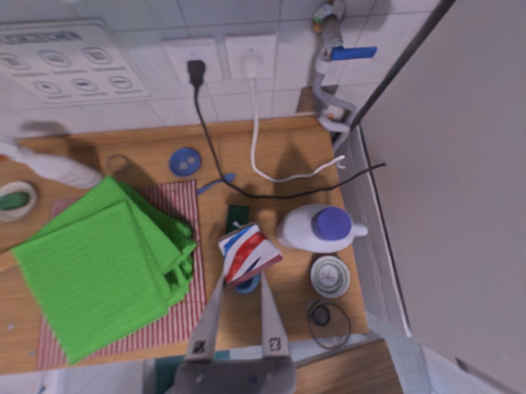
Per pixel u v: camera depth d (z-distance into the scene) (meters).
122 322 0.386
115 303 0.387
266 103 0.504
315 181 0.569
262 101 0.495
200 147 0.592
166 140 0.597
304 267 0.511
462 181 0.298
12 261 0.476
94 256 0.403
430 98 0.338
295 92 0.476
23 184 0.545
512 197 0.241
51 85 0.389
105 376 0.932
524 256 0.235
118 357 0.459
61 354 0.458
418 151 0.372
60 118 0.484
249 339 0.471
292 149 0.593
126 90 0.418
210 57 0.361
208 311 0.288
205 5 0.290
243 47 0.348
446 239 0.332
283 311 0.486
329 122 0.507
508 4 0.229
